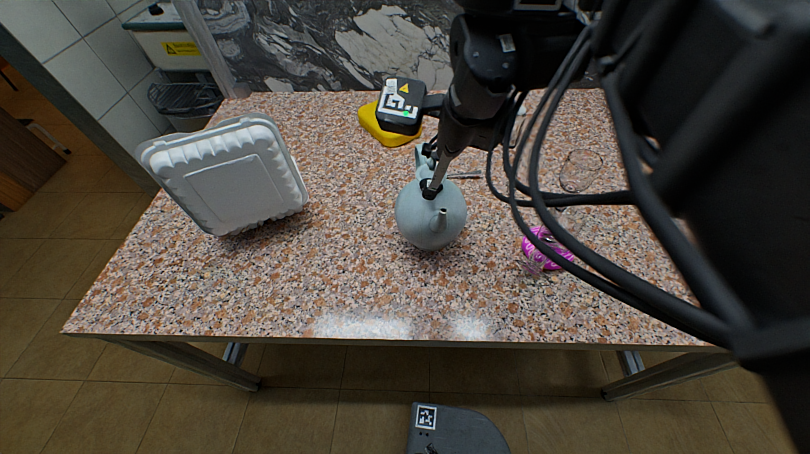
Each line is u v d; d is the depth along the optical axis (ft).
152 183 4.590
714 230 0.267
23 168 5.741
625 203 0.409
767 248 0.221
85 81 3.617
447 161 1.195
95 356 4.066
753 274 0.230
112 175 6.155
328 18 2.825
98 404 3.728
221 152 1.602
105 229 5.338
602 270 0.329
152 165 1.524
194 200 1.717
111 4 3.899
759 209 0.230
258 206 1.922
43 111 7.608
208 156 1.587
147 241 2.244
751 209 0.236
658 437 3.394
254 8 2.777
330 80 3.295
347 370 3.884
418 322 1.837
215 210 1.812
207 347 4.098
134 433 3.541
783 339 0.192
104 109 3.831
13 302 4.560
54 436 3.544
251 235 2.253
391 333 1.803
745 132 0.247
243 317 1.883
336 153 2.774
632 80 0.397
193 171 1.606
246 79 3.311
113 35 3.929
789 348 0.188
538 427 3.476
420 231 1.814
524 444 3.387
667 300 0.264
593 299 1.895
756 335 0.205
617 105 0.389
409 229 1.840
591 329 1.787
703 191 0.282
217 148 1.583
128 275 2.079
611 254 2.080
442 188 1.647
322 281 2.015
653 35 0.358
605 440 3.390
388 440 3.440
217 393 3.766
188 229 2.301
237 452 3.410
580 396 3.648
